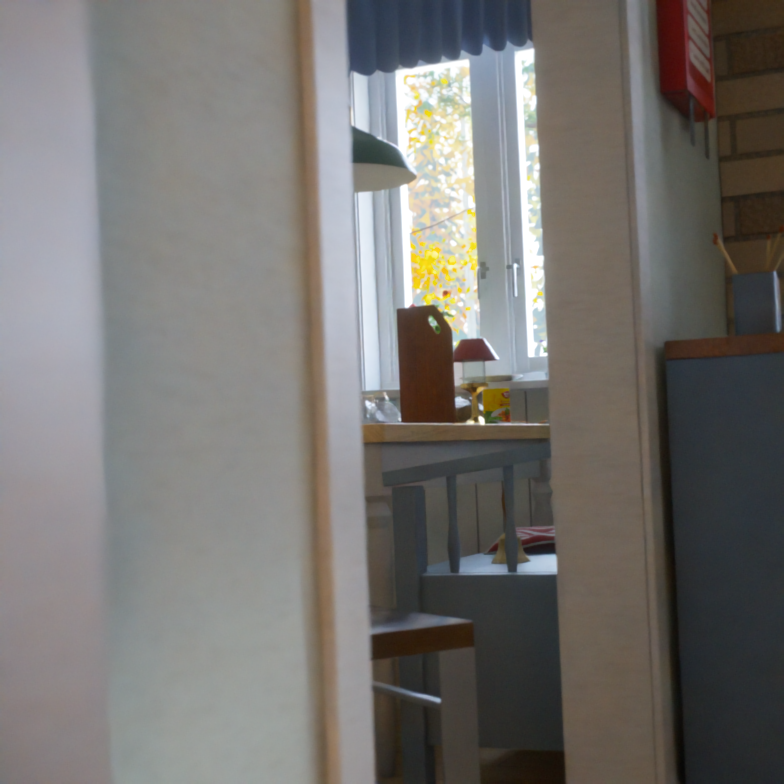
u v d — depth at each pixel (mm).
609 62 1842
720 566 1869
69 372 399
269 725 879
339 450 968
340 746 945
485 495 4363
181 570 796
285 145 943
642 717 1800
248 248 888
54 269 395
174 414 798
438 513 4423
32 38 391
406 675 2573
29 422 380
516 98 4524
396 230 4677
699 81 2118
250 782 854
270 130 925
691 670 1880
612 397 1828
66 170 403
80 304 406
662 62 2048
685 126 2208
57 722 385
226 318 858
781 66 2424
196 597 809
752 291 1931
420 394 3307
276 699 889
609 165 1838
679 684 1948
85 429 405
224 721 830
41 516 383
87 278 410
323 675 951
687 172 2202
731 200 2451
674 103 2100
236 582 851
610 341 1831
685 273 2144
